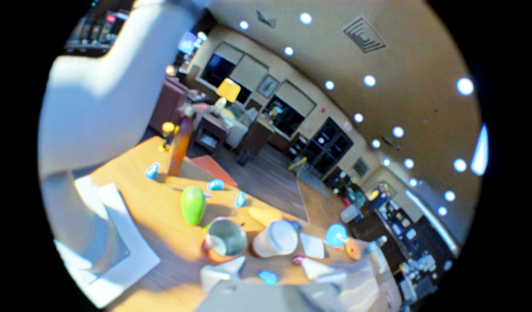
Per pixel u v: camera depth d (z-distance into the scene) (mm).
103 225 70
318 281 62
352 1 466
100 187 135
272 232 249
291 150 4276
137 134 66
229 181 867
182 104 1423
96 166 264
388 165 3946
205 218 297
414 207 2236
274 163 3472
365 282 314
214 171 847
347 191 4825
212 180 429
